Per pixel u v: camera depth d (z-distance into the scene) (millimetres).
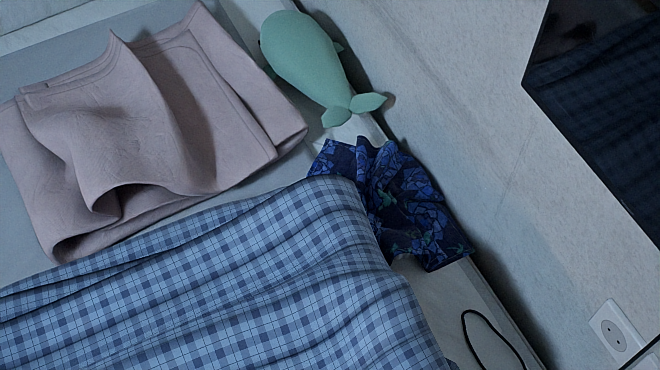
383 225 1327
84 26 1601
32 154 1367
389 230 1293
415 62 1257
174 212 1323
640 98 601
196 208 1345
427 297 1262
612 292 970
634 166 645
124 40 1577
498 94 1040
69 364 1019
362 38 1441
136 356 955
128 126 1337
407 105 1368
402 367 942
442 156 1314
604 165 686
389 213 1318
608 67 623
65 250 1250
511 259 1221
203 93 1470
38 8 1582
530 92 756
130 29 1595
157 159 1275
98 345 1035
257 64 1459
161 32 1561
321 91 1397
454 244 1319
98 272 1131
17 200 1356
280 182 1376
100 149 1266
